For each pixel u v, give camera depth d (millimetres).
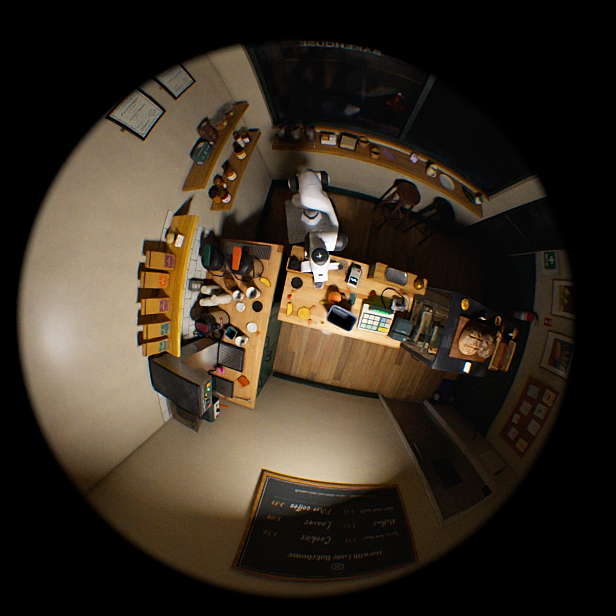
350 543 357
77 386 298
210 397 902
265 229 2130
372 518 519
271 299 1330
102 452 331
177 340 847
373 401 2071
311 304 1296
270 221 2104
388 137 772
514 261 1053
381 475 899
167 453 729
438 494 593
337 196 1932
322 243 632
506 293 1269
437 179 843
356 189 1711
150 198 534
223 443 1026
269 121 831
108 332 507
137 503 268
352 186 1672
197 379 813
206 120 516
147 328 673
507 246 1097
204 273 1256
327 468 985
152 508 302
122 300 574
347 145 880
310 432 1377
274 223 2103
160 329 756
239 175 970
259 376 1578
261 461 962
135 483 383
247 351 1427
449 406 1965
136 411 687
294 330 2293
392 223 1891
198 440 963
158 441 781
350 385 2315
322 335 2255
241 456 959
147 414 786
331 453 1147
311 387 2213
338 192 1881
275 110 728
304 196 608
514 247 960
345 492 755
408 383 2196
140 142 276
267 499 654
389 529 402
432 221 1679
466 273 1800
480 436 1088
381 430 1480
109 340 516
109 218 362
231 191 998
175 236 754
